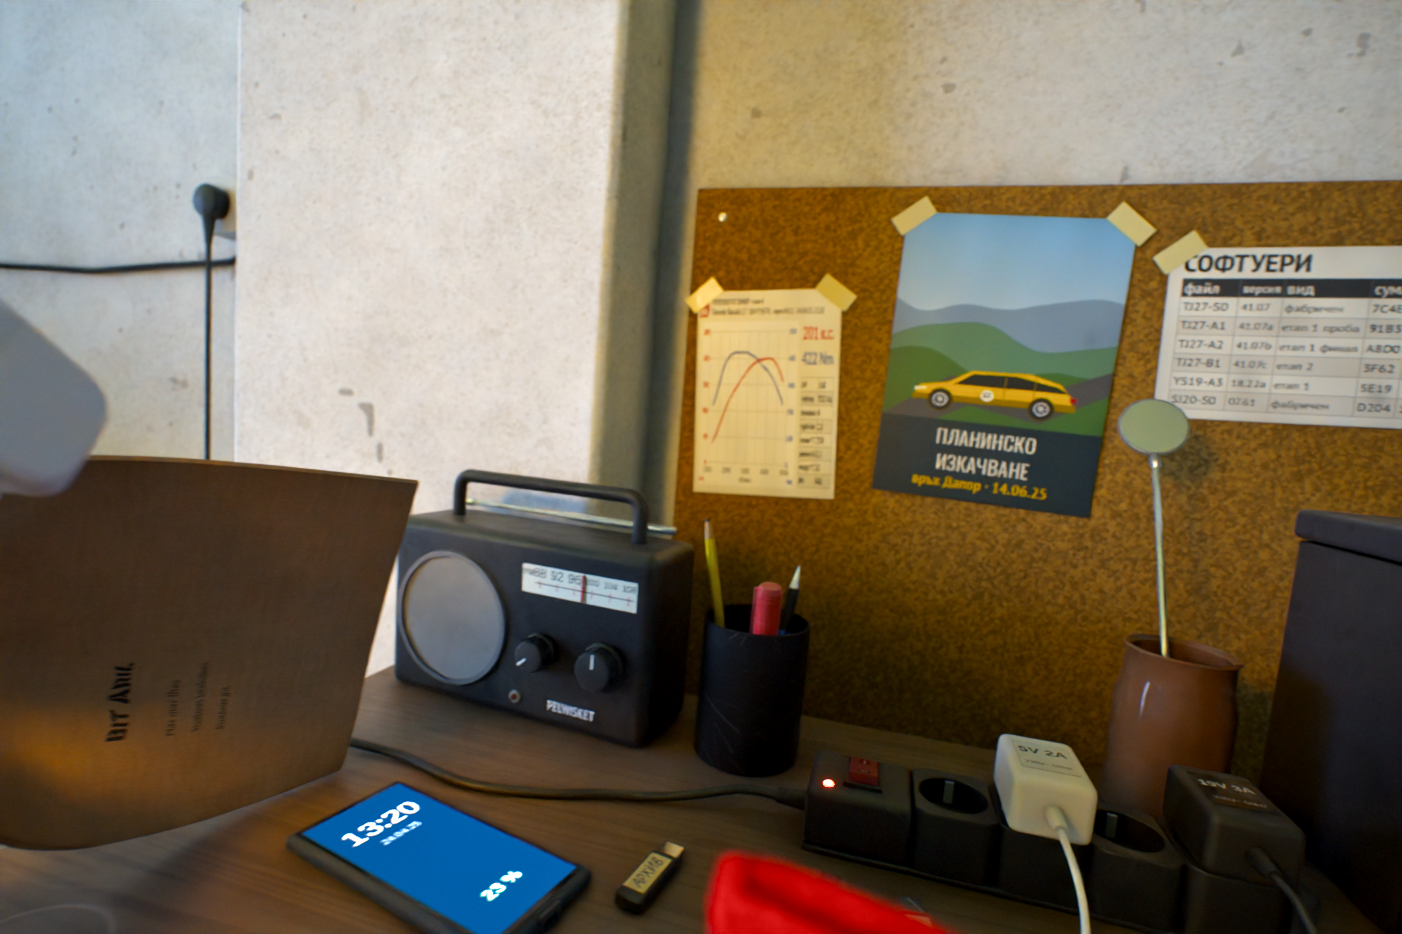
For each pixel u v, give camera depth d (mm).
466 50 633
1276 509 582
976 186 628
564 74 608
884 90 655
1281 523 581
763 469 702
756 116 691
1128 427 540
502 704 545
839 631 695
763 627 473
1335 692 419
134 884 333
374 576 413
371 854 354
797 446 691
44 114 964
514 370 644
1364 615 402
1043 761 376
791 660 479
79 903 319
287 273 709
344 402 701
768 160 691
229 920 315
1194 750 425
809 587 700
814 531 694
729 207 693
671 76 706
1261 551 587
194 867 348
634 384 695
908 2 643
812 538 695
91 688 346
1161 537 503
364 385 692
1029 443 631
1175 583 607
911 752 536
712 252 701
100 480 304
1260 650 593
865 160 665
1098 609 626
